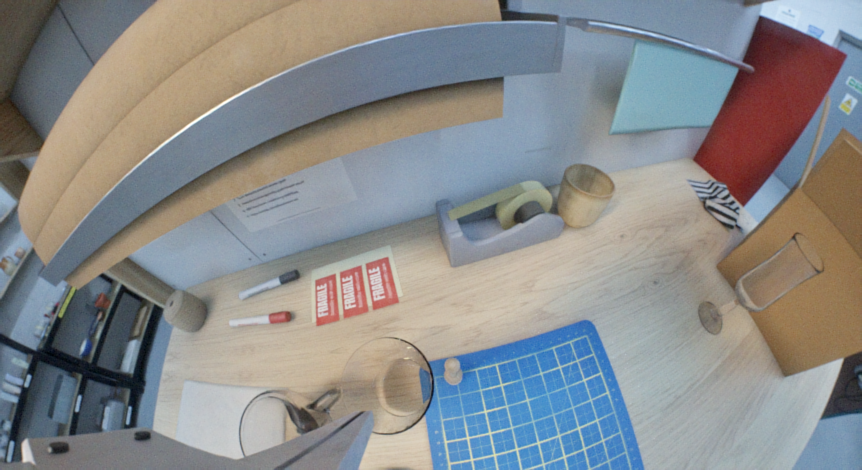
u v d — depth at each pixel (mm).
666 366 189
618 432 167
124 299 1346
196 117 85
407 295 332
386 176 340
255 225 352
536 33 81
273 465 56
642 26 176
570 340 246
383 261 374
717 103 200
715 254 243
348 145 121
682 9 137
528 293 299
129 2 73
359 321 320
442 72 94
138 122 76
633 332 229
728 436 101
